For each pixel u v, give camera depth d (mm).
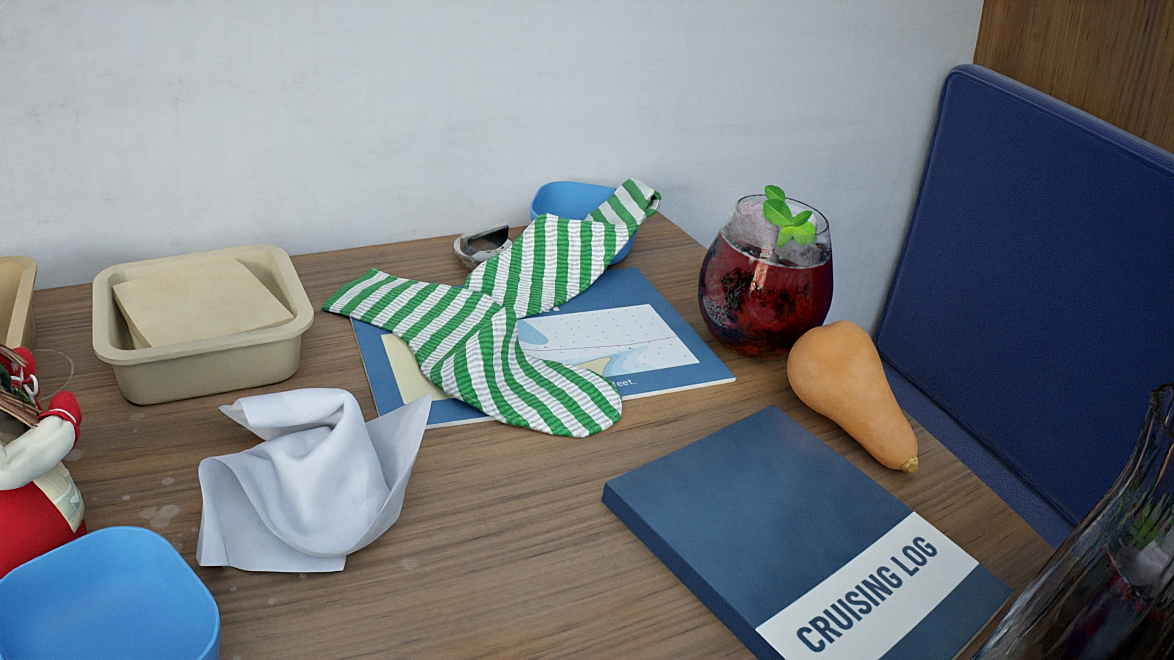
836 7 790
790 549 394
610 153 791
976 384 870
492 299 633
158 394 524
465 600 394
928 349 951
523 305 632
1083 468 702
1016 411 805
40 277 676
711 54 771
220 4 617
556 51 722
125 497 453
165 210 684
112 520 436
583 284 661
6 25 572
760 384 554
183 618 364
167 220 689
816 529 405
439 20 677
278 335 521
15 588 343
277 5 631
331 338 608
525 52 714
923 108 902
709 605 380
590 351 587
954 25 856
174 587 372
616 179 808
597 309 639
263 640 369
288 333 523
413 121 714
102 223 672
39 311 635
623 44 738
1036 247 762
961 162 861
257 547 411
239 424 517
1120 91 676
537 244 683
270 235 725
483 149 748
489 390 526
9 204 638
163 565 375
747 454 465
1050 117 719
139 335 538
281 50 650
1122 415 649
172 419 519
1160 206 588
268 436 468
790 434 479
